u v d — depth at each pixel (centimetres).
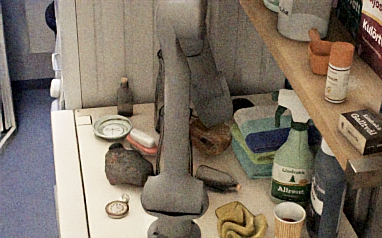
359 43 135.5
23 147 320.7
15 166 308.9
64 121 177.3
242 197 154.5
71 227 145.2
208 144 162.9
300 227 140.5
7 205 287.5
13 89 360.1
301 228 141.3
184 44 145.8
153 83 184.3
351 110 119.7
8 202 289.1
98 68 179.0
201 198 134.9
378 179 107.0
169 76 124.8
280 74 190.1
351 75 129.5
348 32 144.0
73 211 149.3
